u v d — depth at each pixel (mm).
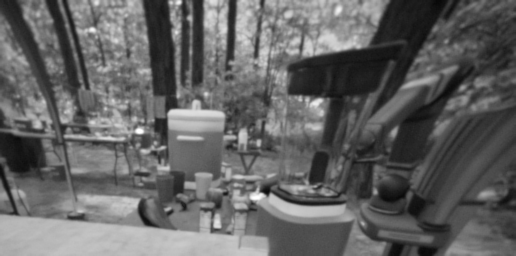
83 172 5459
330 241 544
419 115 1044
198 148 1238
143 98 18542
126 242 225
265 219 584
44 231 238
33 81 26753
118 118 4639
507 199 4099
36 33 29115
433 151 1202
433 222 1062
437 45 14973
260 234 614
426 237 1082
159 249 216
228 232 888
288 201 537
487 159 960
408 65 3768
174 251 214
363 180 4356
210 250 217
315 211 528
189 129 1206
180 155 1268
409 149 1097
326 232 531
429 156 1218
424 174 1201
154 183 4911
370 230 1153
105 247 215
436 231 1069
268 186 1238
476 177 982
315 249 544
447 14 17458
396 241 1119
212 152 1270
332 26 31357
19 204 3014
